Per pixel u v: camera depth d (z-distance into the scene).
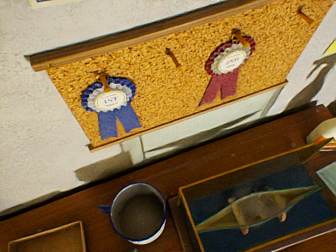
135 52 0.375
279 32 0.461
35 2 0.284
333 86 0.799
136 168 0.780
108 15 0.328
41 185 0.646
